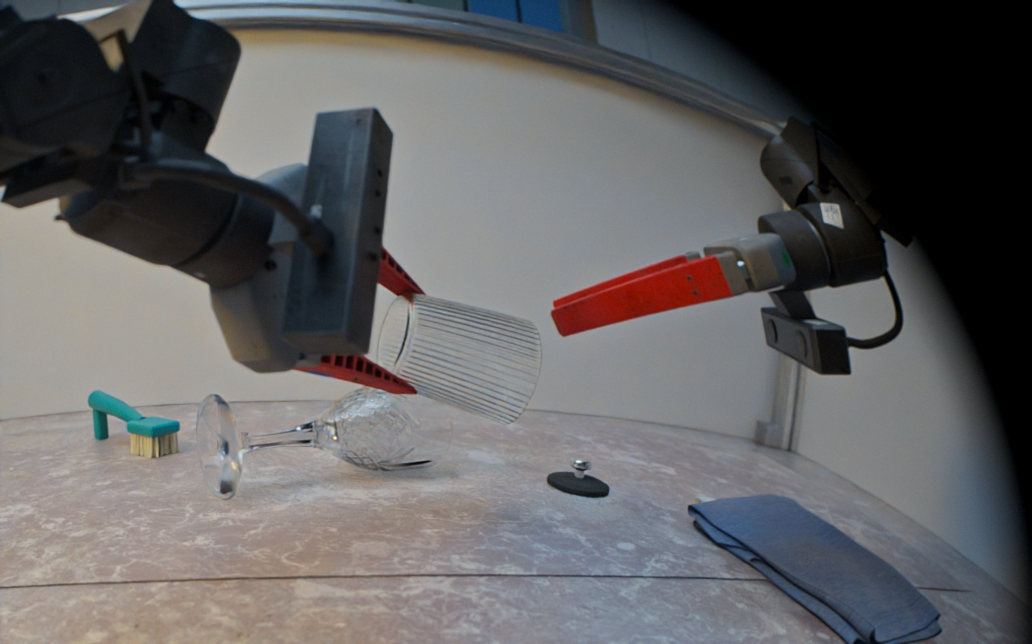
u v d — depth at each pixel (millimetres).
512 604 366
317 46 627
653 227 745
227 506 502
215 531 458
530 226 761
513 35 574
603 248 770
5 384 854
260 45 625
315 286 252
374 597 374
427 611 359
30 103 150
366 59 638
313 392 883
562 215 749
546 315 826
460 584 388
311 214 233
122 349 842
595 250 772
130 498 526
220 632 342
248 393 881
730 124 628
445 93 663
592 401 887
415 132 697
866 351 638
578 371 865
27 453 681
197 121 217
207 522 474
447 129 692
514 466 612
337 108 680
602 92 637
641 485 583
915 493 597
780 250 259
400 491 533
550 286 804
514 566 408
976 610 374
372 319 267
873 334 611
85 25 190
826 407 770
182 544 439
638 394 879
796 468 757
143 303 813
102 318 819
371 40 621
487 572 400
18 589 390
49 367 847
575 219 751
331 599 372
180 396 879
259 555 421
